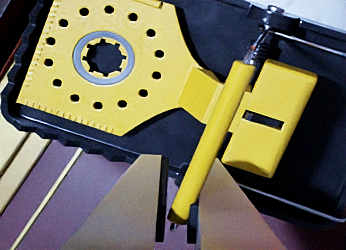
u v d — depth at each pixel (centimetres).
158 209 21.0
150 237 18.9
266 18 25.6
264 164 25.9
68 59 27.8
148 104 27.7
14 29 60.8
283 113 25.5
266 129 25.7
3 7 50.1
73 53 27.7
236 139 25.9
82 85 27.9
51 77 28.0
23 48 27.7
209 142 20.6
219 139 20.6
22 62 27.9
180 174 27.4
